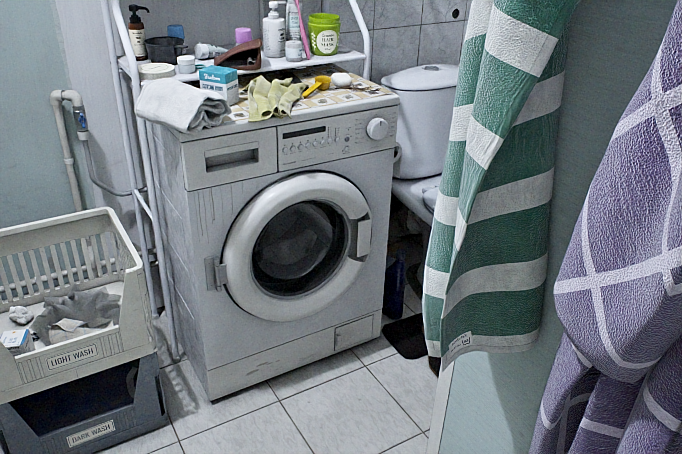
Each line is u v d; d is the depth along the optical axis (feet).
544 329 2.564
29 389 4.585
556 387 2.146
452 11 7.231
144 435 5.392
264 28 5.444
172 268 5.769
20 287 5.405
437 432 3.536
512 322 2.470
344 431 5.487
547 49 1.790
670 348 1.685
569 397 2.246
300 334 5.895
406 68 7.261
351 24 6.606
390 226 7.746
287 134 4.777
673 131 1.435
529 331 2.487
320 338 6.079
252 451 5.270
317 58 5.576
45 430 5.122
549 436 2.269
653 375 1.763
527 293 2.398
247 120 4.561
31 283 5.974
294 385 5.974
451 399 3.329
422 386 6.005
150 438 5.365
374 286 6.137
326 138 4.993
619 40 1.950
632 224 1.602
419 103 6.670
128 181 6.132
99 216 5.497
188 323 5.695
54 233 5.348
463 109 2.148
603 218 1.689
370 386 5.987
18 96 5.264
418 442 5.399
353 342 6.367
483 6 1.982
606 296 1.732
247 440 5.373
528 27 1.777
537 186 2.218
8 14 4.954
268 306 5.348
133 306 4.739
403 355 6.372
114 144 5.889
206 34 5.870
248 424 5.531
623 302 1.656
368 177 5.438
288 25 5.629
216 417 5.593
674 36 1.390
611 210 1.652
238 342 5.524
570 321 1.906
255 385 5.961
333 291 5.687
